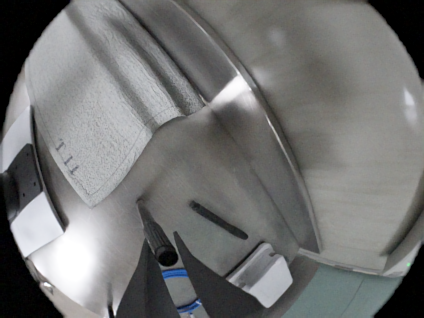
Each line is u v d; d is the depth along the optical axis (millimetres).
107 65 122
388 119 69
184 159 215
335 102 114
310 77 116
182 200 214
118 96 133
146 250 80
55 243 91
